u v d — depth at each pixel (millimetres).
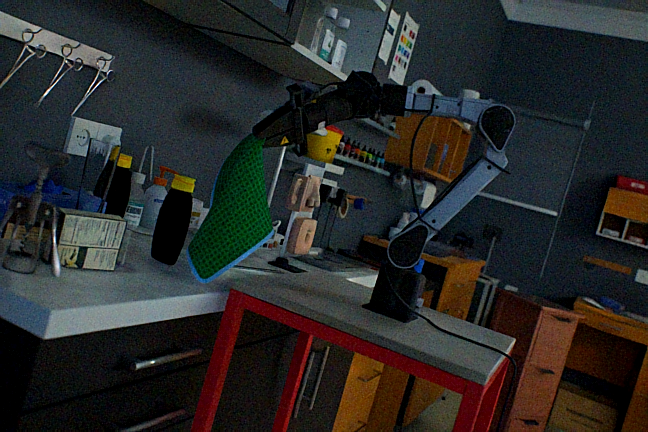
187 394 1189
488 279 4351
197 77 1767
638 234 4331
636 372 3994
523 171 4639
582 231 4475
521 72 4711
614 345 4302
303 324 1077
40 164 930
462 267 3200
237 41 1715
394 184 3503
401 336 1058
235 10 1333
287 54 1696
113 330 952
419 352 1000
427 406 3478
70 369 893
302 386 1584
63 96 1385
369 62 2045
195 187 1898
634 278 4327
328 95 1192
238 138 2028
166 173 1762
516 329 3015
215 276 1114
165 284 1097
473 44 4130
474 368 982
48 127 1372
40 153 1372
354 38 2071
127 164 1408
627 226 4211
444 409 3810
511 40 4754
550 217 4566
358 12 2072
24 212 933
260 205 1143
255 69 2007
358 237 3233
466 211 4806
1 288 841
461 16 3741
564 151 4539
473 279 3661
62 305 835
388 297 1199
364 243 3239
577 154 4521
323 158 2286
